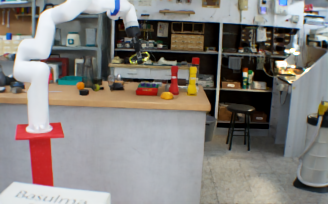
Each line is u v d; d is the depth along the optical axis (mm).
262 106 4583
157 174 2113
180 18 4135
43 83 1574
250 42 4272
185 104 1992
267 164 3519
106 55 4431
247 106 3931
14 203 604
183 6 4106
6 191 645
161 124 2049
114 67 3883
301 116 3631
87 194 663
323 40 3716
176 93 2217
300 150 3709
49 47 1598
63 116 2047
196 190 2132
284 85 3759
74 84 2424
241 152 3849
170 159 2092
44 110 1605
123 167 2107
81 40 4449
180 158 2090
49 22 1600
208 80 4347
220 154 3775
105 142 2076
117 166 2106
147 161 2097
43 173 1650
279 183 3077
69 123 2055
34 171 1632
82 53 4483
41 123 1599
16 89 2102
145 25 4254
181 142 2070
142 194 2142
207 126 4106
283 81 3857
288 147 3703
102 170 2113
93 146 2082
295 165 3494
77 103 1999
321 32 3925
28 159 2108
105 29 4364
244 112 3769
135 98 2083
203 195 2843
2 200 609
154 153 2086
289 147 3703
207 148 3949
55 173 2123
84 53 4483
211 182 3089
